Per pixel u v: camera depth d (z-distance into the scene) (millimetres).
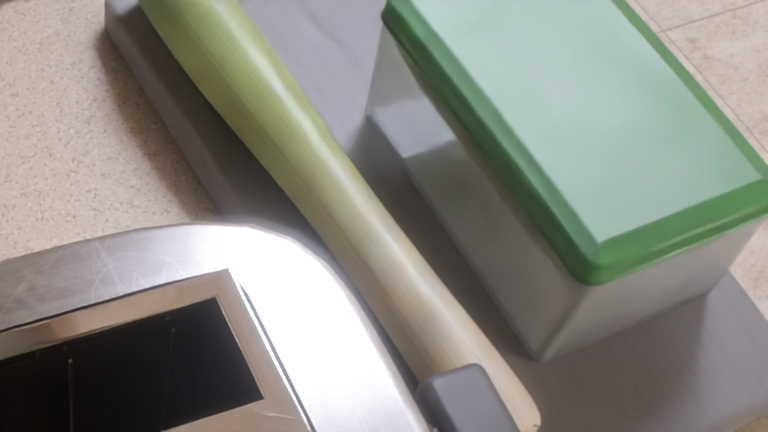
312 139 534
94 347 329
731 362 505
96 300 329
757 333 513
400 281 496
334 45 612
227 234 340
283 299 328
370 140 577
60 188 593
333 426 306
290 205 557
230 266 334
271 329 323
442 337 481
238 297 327
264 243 338
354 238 512
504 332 517
